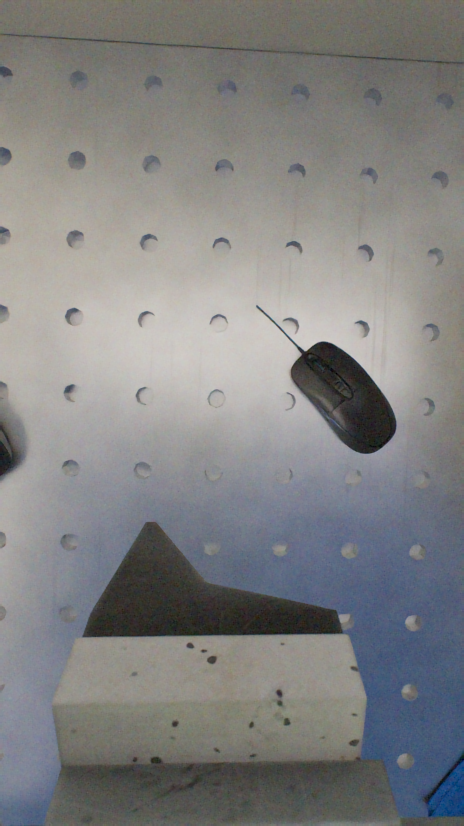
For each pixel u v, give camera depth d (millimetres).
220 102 384
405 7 334
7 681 404
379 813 64
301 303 394
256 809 64
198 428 397
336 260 393
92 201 385
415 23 348
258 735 68
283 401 410
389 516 406
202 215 388
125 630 81
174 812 64
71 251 386
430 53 378
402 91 388
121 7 344
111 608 86
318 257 393
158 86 393
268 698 67
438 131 390
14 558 398
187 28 362
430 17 342
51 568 400
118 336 391
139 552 114
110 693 67
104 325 390
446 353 400
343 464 403
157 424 396
